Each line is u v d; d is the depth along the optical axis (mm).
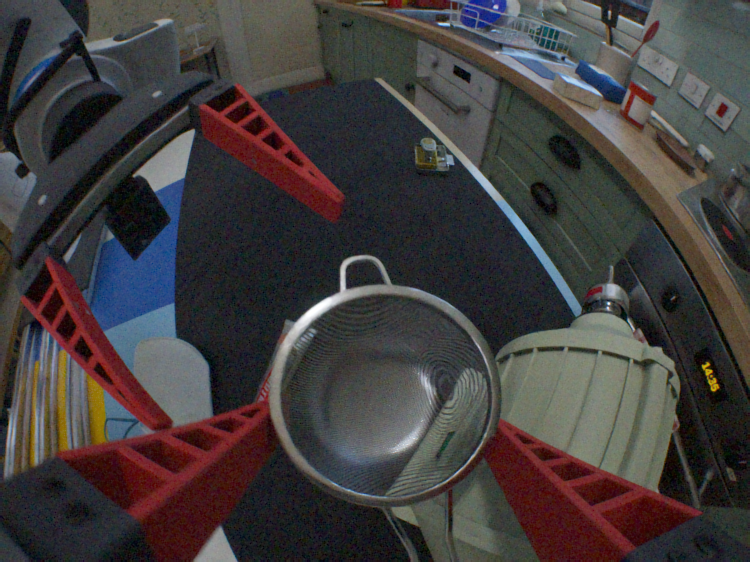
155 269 358
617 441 72
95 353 61
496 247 374
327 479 71
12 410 168
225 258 365
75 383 226
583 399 91
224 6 1458
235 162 477
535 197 657
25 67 50
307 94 620
